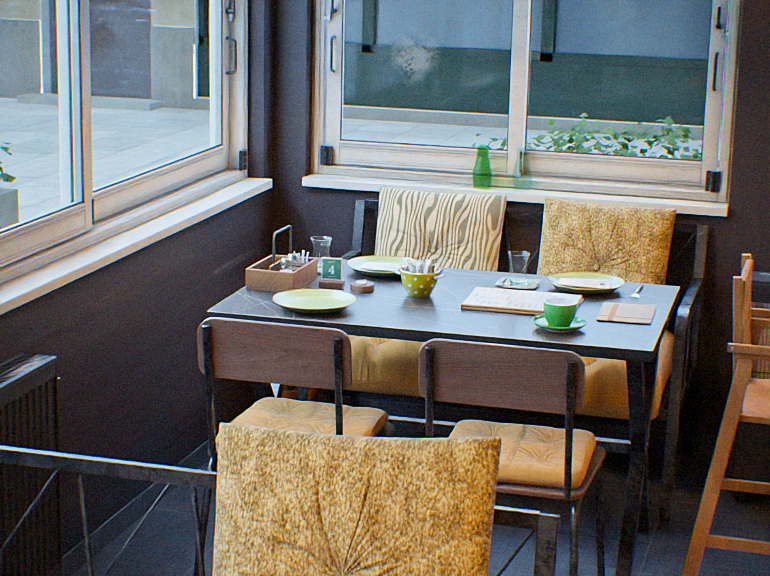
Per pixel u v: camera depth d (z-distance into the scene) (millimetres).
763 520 5098
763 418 4331
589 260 5447
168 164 5285
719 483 4359
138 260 4850
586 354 4236
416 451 2837
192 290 5274
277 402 4523
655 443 5735
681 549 4856
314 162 5923
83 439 4593
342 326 4394
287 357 4075
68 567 4556
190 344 5297
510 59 5662
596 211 5470
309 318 4430
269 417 4397
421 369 3984
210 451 4211
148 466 3085
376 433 4378
